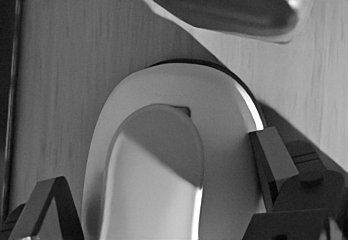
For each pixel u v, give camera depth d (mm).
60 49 212
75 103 211
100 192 174
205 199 167
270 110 201
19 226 146
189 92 167
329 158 199
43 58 213
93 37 210
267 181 137
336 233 111
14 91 212
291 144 164
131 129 154
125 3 208
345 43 197
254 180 171
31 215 150
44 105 213
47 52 212
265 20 123
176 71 175
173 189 150
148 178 151
